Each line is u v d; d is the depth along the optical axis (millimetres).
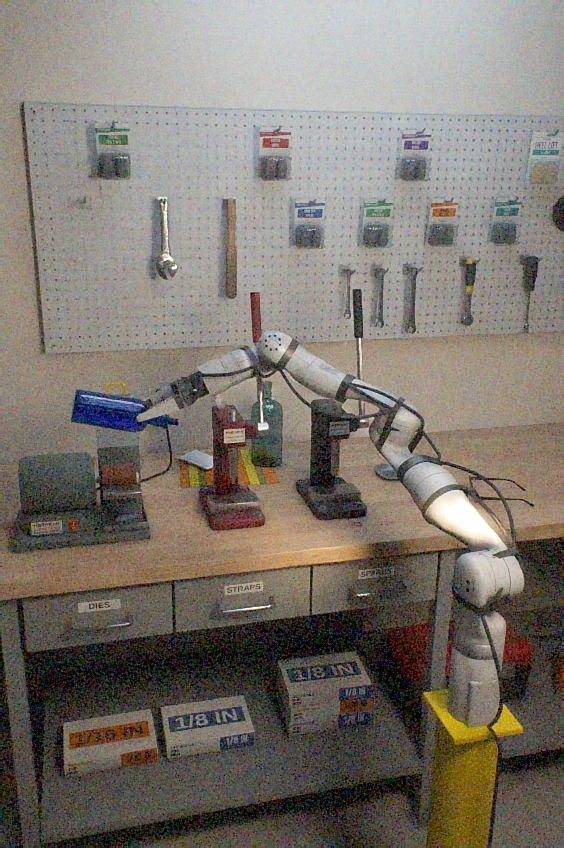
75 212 2109
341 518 1976
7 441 2277
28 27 1971
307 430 2498
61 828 1951
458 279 2439
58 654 2530
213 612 1839
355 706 2287
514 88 2317
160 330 2263
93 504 1867
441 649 2057
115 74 2050
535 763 2459
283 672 2313
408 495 2115
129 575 1729
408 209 2331
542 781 2391
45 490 1799
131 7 2012
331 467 2009
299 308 2344
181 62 2079
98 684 2467
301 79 2164
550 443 2511
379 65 2203
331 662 2362
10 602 1724
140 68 2059
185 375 2344
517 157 2363
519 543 2841
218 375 1711
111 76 2049
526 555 2865
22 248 2125
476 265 2439
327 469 2090
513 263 2468
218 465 2011
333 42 2155
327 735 2266
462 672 1474
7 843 2155
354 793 2332
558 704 2411
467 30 2233
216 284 2261
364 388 1702
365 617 2778
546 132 2307
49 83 2020
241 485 2088
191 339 2293
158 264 2144
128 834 2185
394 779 2386
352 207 2288
